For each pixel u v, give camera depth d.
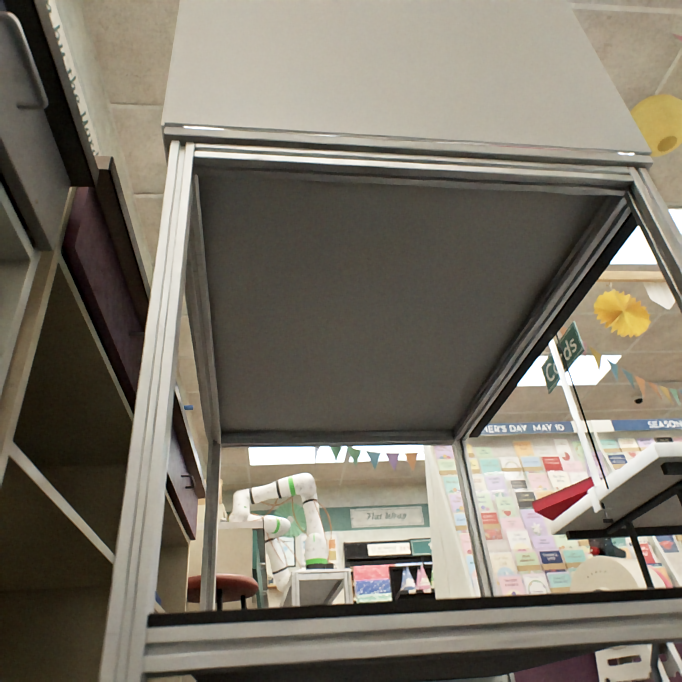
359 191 0.994
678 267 0.865
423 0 1.191
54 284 0.846
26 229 0.718
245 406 1.608
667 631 0.570
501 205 1.043
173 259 0.754
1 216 0.656
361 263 1.148
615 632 0.564
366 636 0.542
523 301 1.289
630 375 5.219
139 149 3.267
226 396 1.554
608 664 2.741
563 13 1.234
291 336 1.341
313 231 1.065
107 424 1.221
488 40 1.133
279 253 1.108
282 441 1.742
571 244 1.143
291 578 3.324
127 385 1.136
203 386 1.432
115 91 2.969
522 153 0.954
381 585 7.078
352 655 0.525
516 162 0.955
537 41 1.154
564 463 3.965
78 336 0.956
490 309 1.306
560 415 6.566
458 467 1.778
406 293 1.237
